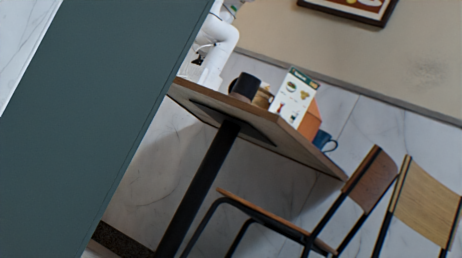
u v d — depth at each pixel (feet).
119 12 4.260
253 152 11.449
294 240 9.821
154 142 12.546
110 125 4.504
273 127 9.288
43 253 4.470
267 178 11.175
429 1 10.682
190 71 10.233
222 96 9.310
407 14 10.802
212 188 11.639
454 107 9.998
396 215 8.210
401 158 10.166
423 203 8.543
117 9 4.243
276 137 9.892
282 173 11.067
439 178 9.805
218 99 9.328
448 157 9.829
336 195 10.500
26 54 3.137
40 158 4.212
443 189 8.705
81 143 4.390
